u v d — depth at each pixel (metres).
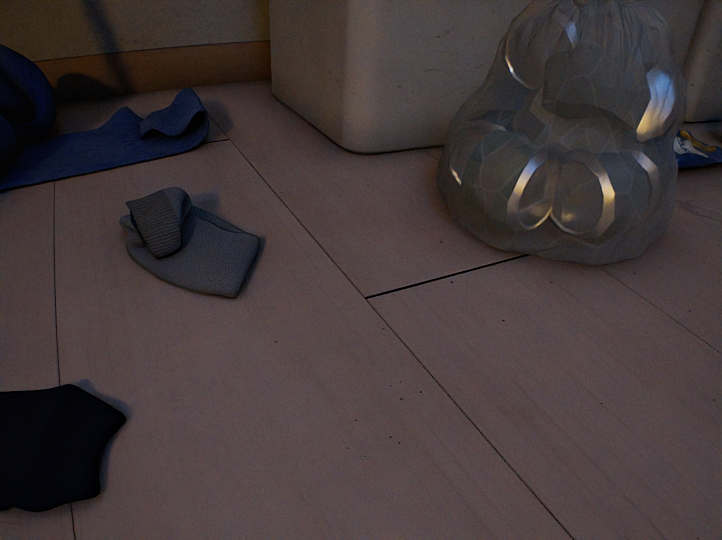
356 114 0.513
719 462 0.235
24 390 0.247
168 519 0.199
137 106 0.655
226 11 0.716
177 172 0.480
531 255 0.393
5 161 0.454
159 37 0.691
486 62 0.537
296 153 0.533
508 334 0.313
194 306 0.316
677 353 0.305
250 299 0.326
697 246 0.429
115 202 0.424
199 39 0.719
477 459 0.235
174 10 0.681
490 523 0.207
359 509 0.211
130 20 0.660
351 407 0.258
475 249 0.395
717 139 0.738
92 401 0.241
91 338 0.284
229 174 0.481
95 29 0.644
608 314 0.336
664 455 0.239
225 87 0.745
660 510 0.213
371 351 0.294
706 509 0.213
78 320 0.296
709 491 0.221
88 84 0.669
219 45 0.730
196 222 0.376
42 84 0.504
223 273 0.330
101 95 0.685
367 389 0.269
